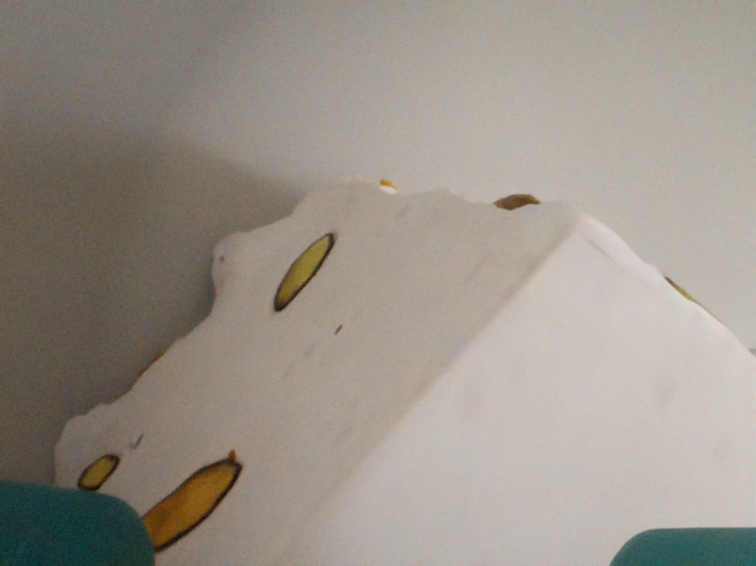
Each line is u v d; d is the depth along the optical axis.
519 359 0.120
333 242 0.151
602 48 0.184
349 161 0.174
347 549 0.118
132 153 0.164
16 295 0.161
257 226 0.170
